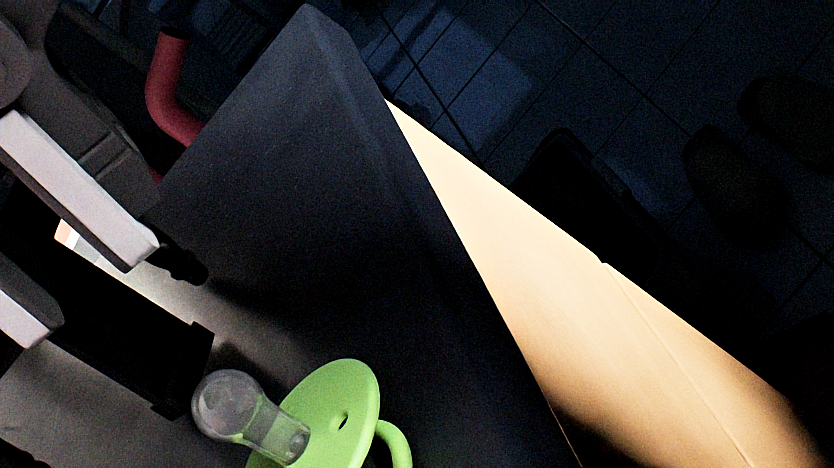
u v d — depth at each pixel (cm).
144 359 32.0
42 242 31.5
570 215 166.3
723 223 145.2
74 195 16.9
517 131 217.8
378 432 22.2
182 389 31.5
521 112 221.0
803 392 119.0
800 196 140.3
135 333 32.2
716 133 161.0
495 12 259.2
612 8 214.5
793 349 124.1
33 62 16.2
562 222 166.5
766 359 124.3
